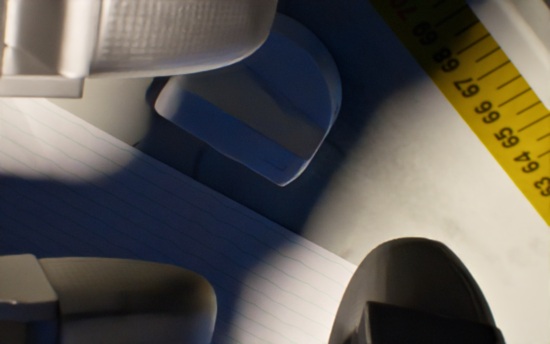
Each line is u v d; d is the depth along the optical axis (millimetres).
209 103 248
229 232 316
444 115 268
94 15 117
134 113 302
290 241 311
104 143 311
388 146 280
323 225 304
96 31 117
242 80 261
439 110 267
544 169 267
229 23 128
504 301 299
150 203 320
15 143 324
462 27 251
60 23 116
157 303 145
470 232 288
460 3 247
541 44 249
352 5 257
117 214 328
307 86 263
